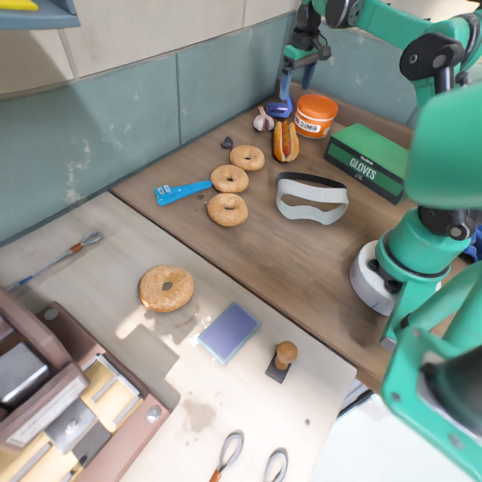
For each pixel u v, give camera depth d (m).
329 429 0.440
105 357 0.450
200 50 0.709
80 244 0.579
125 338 0.487
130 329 0.496
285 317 0.554
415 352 0.194
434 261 0.478
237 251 0.621
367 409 0.615
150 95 0.661
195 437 0.415
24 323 0.262
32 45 0.464
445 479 0.586
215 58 0.761
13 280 0.530
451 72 0.374
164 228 0.644
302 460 0.413
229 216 0.643
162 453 0.401
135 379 0.436
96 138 0.610
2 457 0.368
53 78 0.499
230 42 0.776
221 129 0.905
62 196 0.618
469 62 0.421
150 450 0.402
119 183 0.719
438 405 0.175
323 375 0.484
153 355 0.475
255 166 0.780
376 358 0.512
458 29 0.396
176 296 0.513
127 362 0.464
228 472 0.397
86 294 0.527
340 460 0.835
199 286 0.560
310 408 0.452
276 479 0.395
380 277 0.559
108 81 0.571
